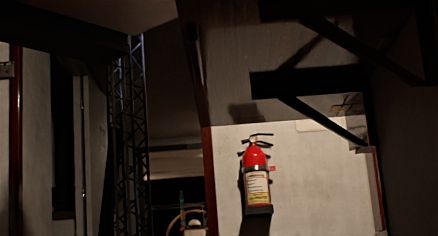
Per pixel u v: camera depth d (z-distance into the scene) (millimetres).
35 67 3848
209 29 1384
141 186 8018
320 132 3120
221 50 1511
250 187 2944
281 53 1560
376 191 2911
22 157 3179
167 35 4918
